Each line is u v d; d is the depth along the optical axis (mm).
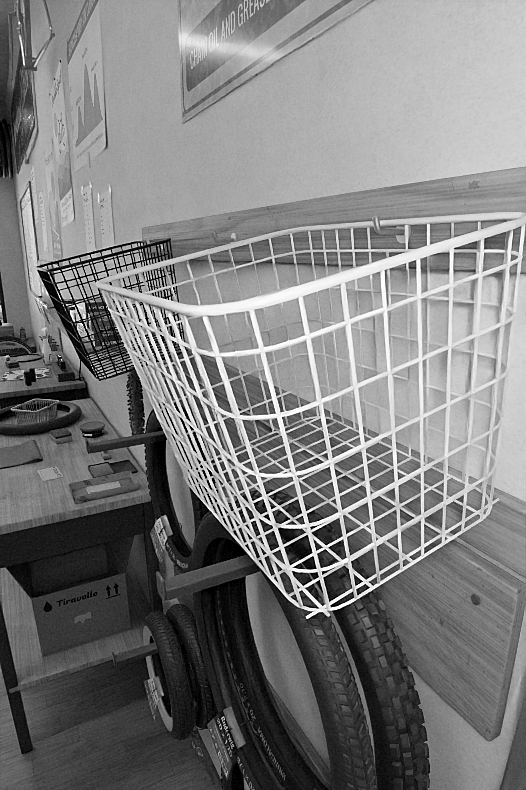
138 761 1591
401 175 512
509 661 457
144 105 1226
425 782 529
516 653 463
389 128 516
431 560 523
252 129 769
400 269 533
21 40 2173
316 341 695
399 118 502
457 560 491
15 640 1728
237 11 751
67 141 2311
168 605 1740
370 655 538
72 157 2249
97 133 1725
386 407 584
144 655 1243
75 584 2028
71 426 2179
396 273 539
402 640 584
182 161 1048
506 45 389
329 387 640
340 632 743
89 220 2053
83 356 1117
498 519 441
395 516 566
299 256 668
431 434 526
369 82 532
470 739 530
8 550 1438
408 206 484
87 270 2265
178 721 1163
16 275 6879
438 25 443
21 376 2841
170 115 1075
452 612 505
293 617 556
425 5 451
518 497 441
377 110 528
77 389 2718
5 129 5707
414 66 475
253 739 834
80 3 1729
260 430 846
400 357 552
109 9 1401
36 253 4480
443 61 444
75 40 1875
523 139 390
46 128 2946
